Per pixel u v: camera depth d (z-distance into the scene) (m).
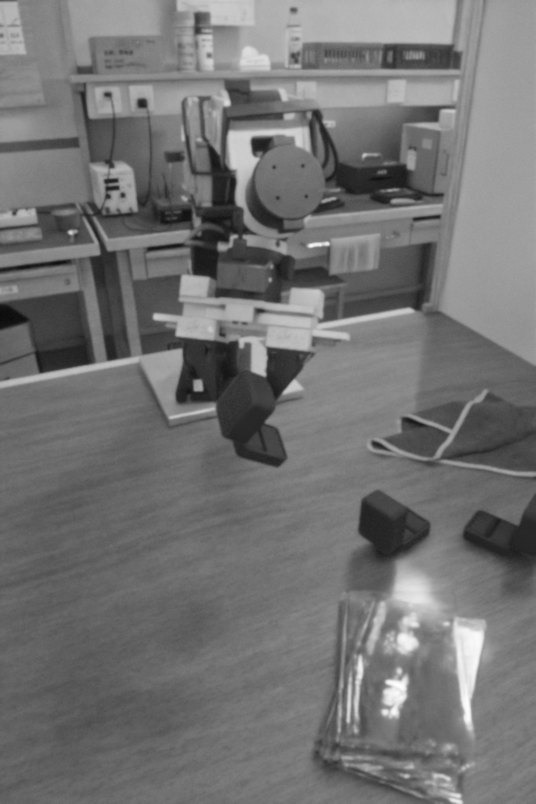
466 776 0.472
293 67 2.229
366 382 1.054
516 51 0.984
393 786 0.467
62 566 0.678
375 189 2.456
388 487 0.798
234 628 0.603
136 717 0.520
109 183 2.074
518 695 0.534
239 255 0.493
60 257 1.798
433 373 1.081
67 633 0.598
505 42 1.001
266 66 2.205
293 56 2.209
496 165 1.087
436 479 0.812
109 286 2.515
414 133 2.419
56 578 0.662
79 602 0.632
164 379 1.033
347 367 1.104
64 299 2.541
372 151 2.724
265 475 0.823
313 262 2.917
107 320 2.663
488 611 0.617
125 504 0.772
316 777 0.474
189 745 0.498
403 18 2.485
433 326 1.268
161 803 0.457
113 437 0.908
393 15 2.463
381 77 2.348
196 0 2.125
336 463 0.846
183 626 0.605
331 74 2.257
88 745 0.497
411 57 2.357
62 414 0.968
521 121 1.009
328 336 0.546
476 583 0.651
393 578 0.659
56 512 0.759
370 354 1.151
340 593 0.641
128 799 0.460
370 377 1.070
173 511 0.760
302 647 0.582
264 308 0.550
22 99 2.103
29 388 1.045
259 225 0.517
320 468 0.836
